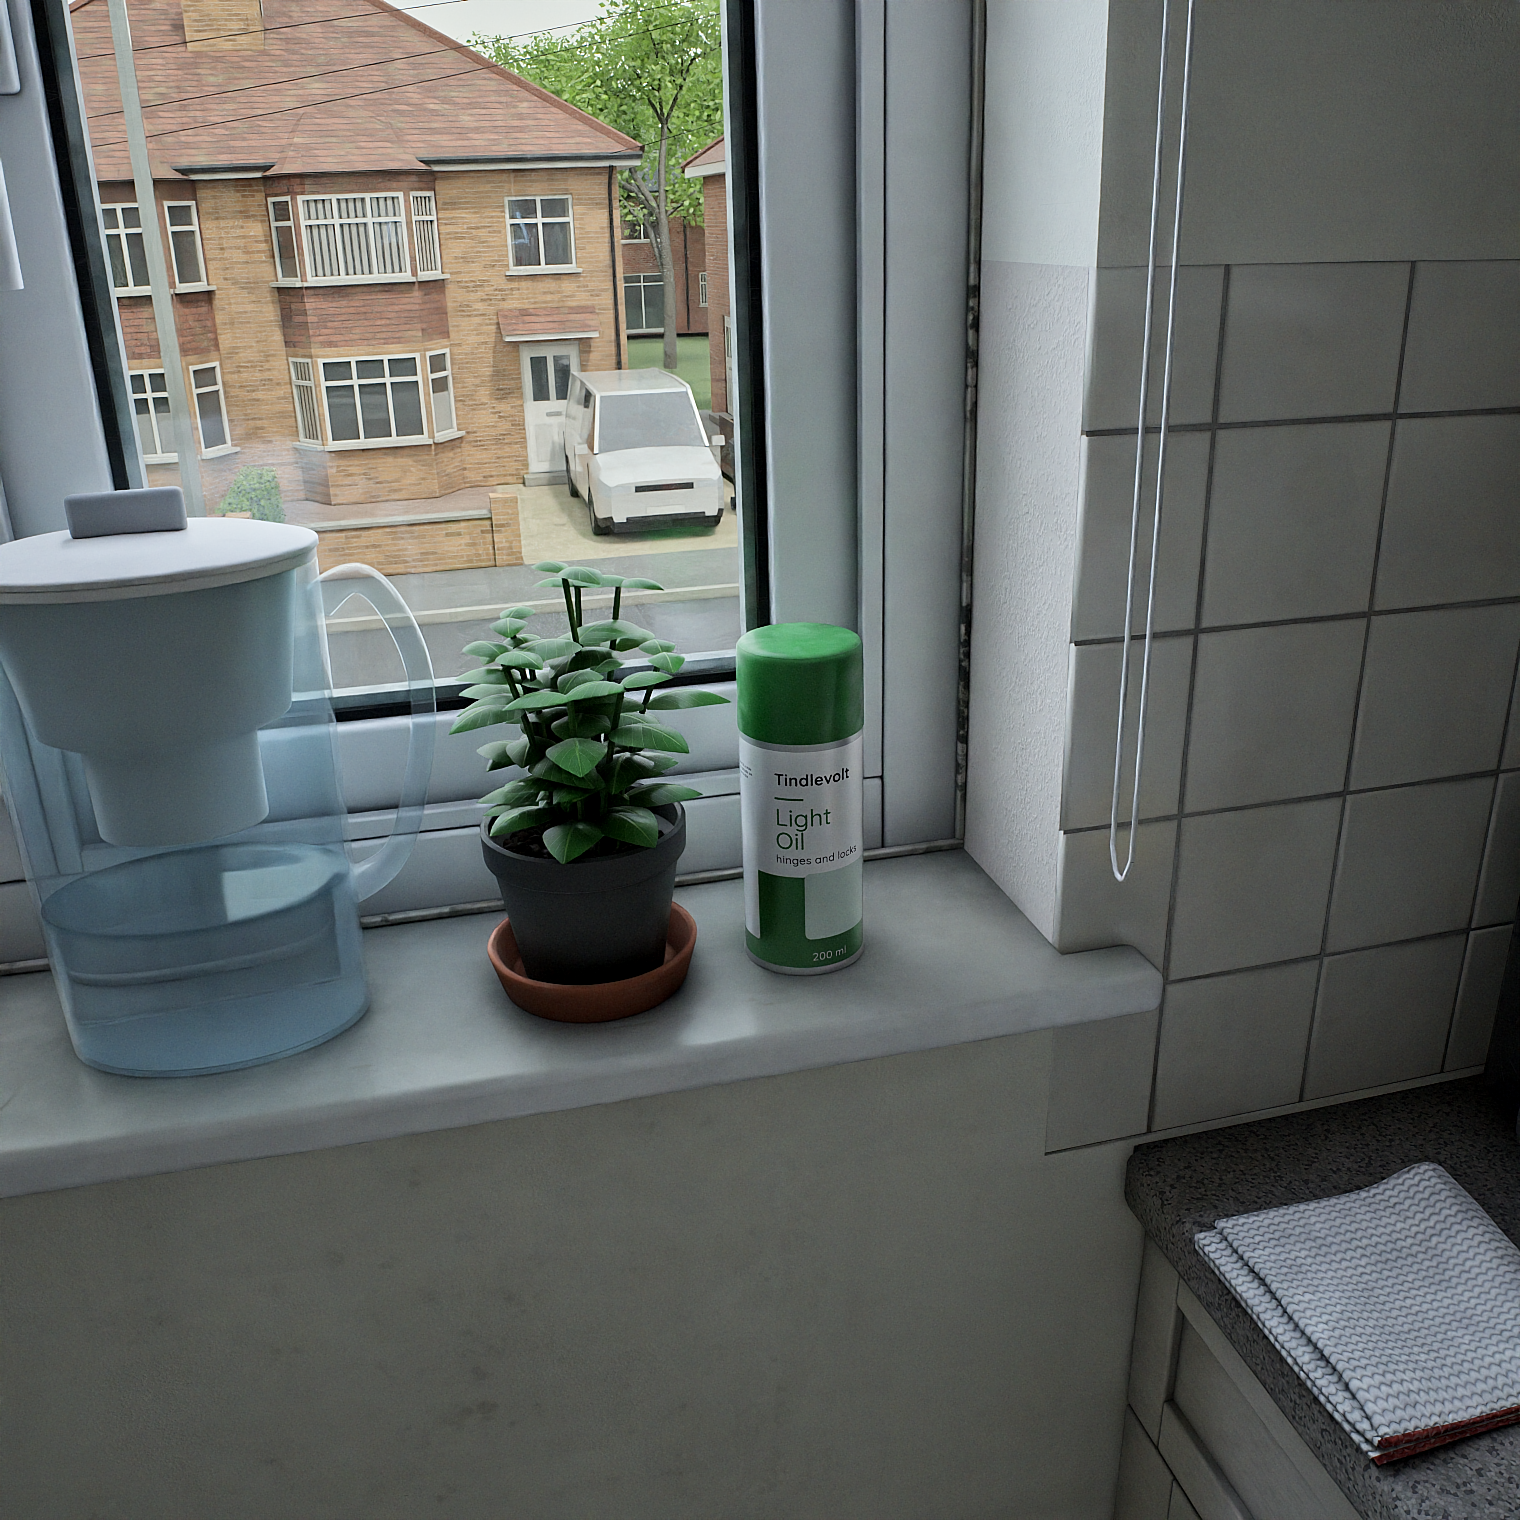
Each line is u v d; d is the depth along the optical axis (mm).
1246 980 790
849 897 726
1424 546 716
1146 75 594
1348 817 767
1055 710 718
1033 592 727
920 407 768
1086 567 672
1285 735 736
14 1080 655
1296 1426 653
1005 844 805
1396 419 687
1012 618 758
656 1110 722
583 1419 785
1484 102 637
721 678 828
